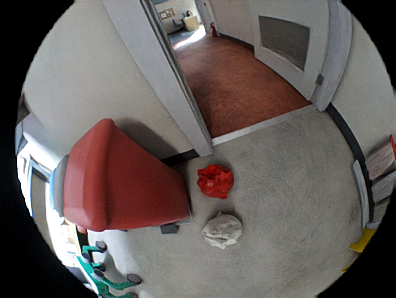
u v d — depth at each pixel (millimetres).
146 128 446
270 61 1007
